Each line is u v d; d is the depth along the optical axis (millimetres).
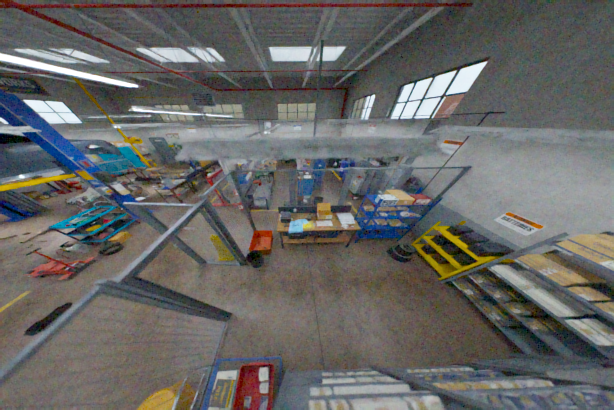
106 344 1816
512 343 1781
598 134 808
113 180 3432
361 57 4632
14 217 4181
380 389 1010
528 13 1742
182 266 2782
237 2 2265
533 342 1647
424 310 2098
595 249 1200
